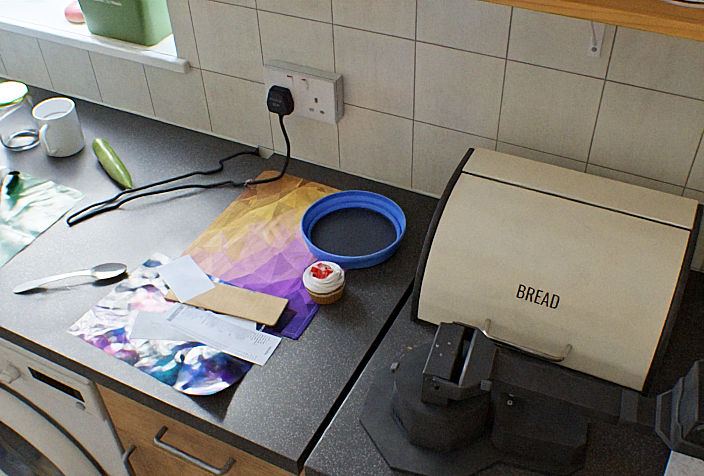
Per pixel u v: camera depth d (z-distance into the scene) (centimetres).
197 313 116.5
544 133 118.3
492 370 89.7
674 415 85.8
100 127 158.7
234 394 104.9
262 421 101.3
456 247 107.6
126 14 145.5
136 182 143.3
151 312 117.0
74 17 157.9
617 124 111.3
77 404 123.1
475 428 94.8
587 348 102.4
